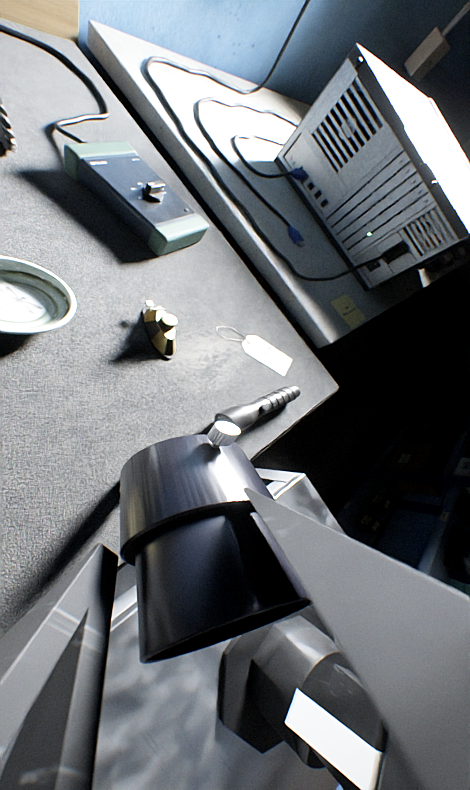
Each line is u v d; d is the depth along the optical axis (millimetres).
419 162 383
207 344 339
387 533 1380
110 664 279
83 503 229
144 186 305
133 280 310
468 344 2863
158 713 288
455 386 2795
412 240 462
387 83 390
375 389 1993
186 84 431
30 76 313
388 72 415
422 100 506
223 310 369
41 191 283
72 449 235
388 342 2298
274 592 62
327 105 414
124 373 276
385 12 549
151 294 317
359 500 1374
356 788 240
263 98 554
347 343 1967
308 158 473
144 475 95
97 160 288
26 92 305
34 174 284
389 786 227
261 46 501
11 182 270
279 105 584
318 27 516
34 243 265
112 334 281
